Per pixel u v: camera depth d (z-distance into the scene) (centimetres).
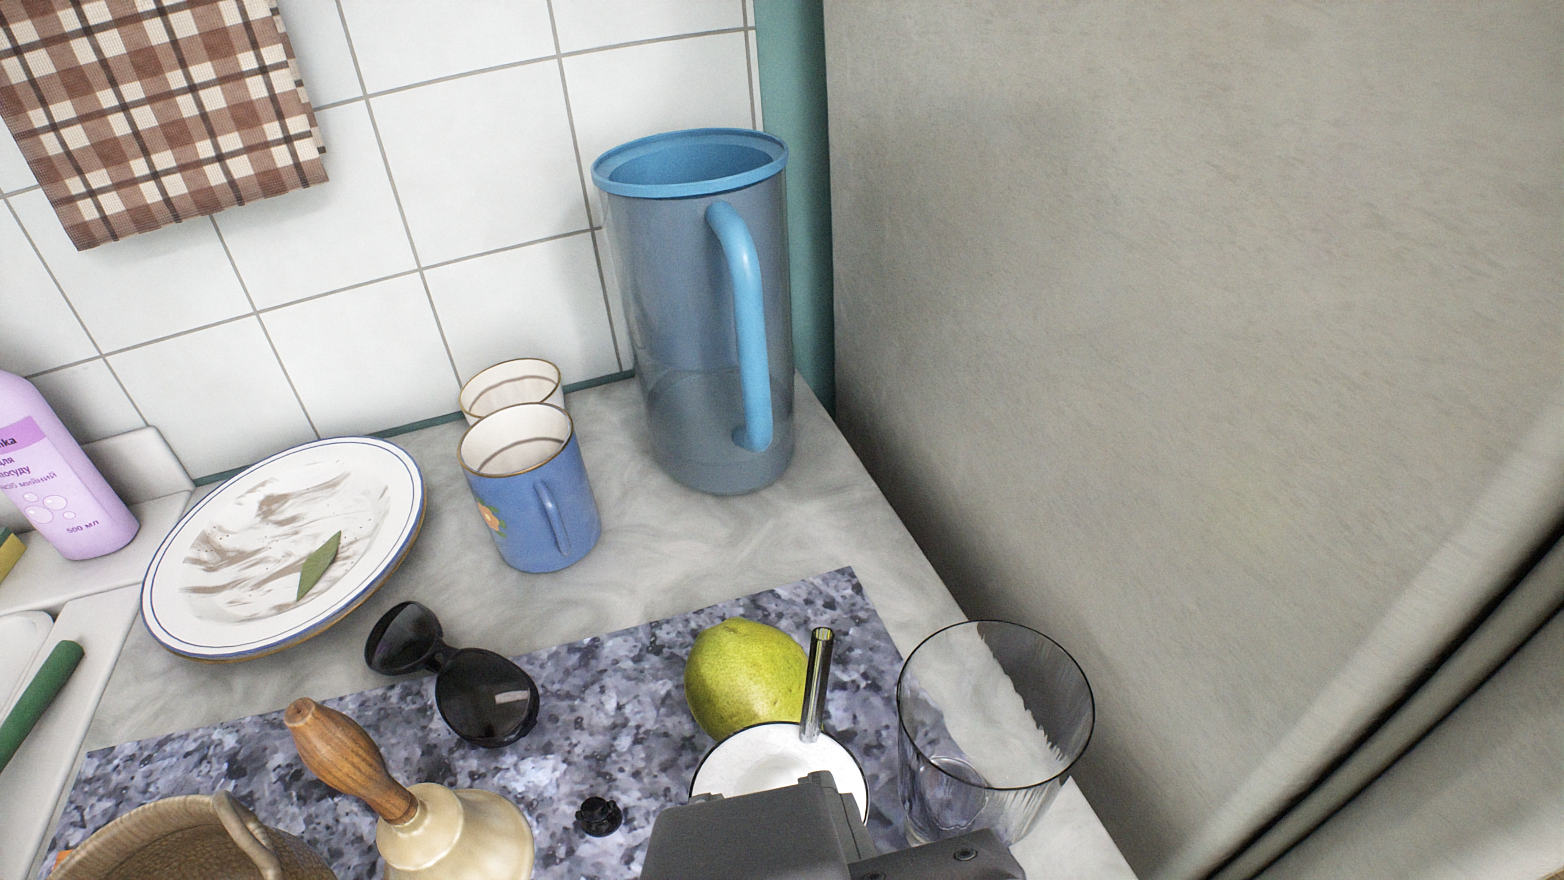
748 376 40.9
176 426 57.1
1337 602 20.2
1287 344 20.4
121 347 51.6
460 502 55.8
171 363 53.9
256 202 49.3
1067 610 37.3
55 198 39.7
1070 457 34.2
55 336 49.1
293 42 43.9
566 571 49.1
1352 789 21.6
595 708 40.0
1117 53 23.8
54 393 51.5
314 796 35.6
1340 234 17.6
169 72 38.3
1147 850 33.1
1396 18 14.3
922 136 39.9
